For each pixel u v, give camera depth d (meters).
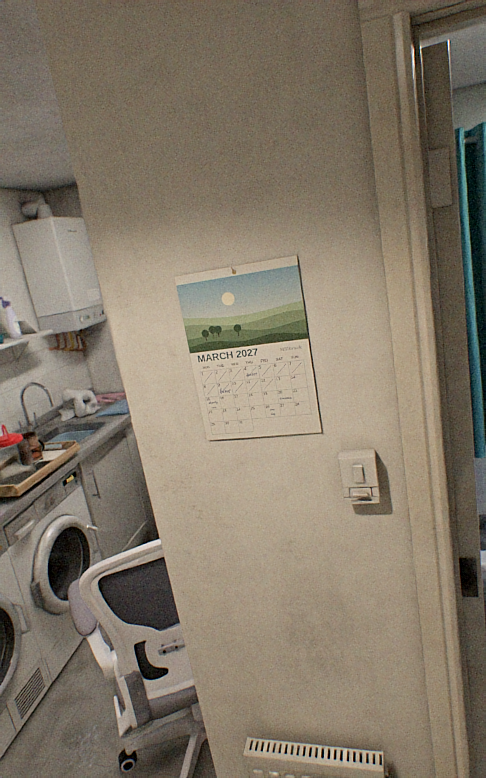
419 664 0.964
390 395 0.834
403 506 0.883
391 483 0.876
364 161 0.746
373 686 1.005
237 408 0.903
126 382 0.950
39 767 1.948
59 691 2.295
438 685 0.945
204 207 0.823
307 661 1.028
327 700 1.043
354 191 0.761
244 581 1.011
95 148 0.841
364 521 0.909
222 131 0.784
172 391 0.932
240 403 0.899
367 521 0.908
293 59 0.732
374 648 0.979
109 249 0.884
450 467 0.870
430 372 0.789
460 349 0.904
